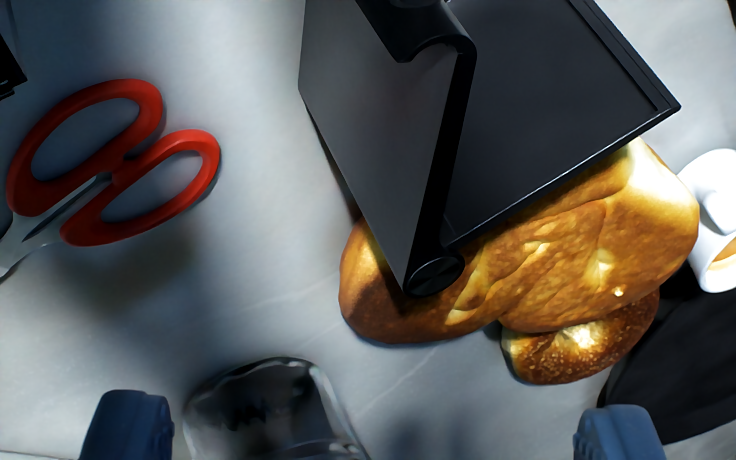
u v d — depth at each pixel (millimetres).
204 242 370
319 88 305
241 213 366
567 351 530
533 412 645
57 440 435
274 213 374
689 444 885
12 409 402
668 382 703
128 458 137
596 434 148
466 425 614
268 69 315
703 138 462
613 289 414
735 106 452
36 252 335
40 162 304
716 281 484
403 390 537
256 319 424
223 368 444
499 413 621
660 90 272
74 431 435
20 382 390
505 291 393
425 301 386
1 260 324
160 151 315
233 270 391
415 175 250
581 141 277
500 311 407
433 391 554
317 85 307
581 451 154
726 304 632
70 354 389
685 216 380
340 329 460
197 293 393
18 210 308
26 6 258
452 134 234
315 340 458
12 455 423
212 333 419
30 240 325
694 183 463
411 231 262
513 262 376
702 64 413
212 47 299
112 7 271
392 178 266
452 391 565
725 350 704
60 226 326
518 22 304
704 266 454
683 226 384
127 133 306
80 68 283
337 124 297
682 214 378
